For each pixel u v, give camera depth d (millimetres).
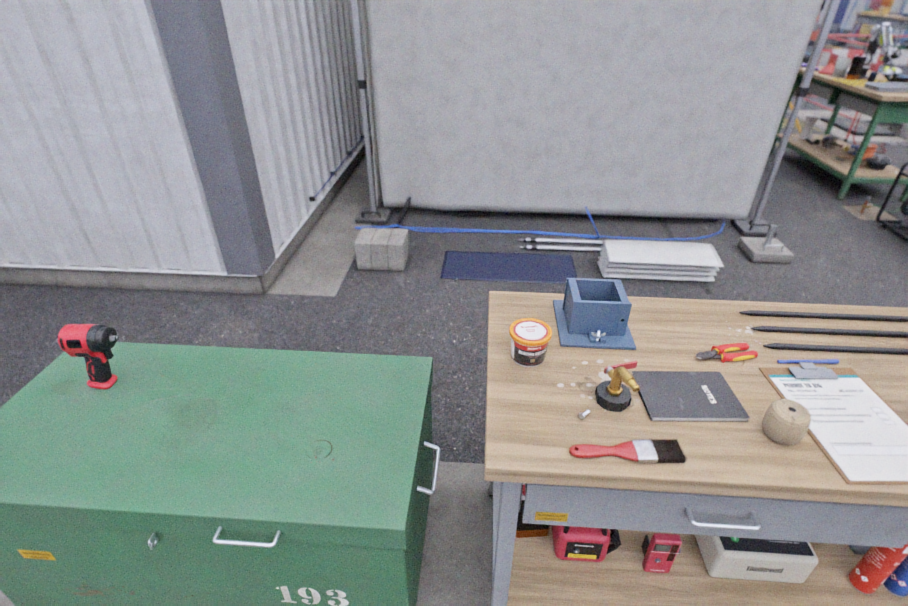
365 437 1358
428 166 3891
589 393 1146
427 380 1548
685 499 1028
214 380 1545
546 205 3988
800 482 948
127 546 1273
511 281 3269
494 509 1659
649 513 1061
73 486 1226
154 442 1341
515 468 972
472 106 3618
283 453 1312
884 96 3948
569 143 3712
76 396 1484
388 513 1168
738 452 1006
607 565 1486
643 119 3584
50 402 1463
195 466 1276
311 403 1464
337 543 1184
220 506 1181
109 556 1307
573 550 1441
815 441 1028
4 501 1190
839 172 4472
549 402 1121
